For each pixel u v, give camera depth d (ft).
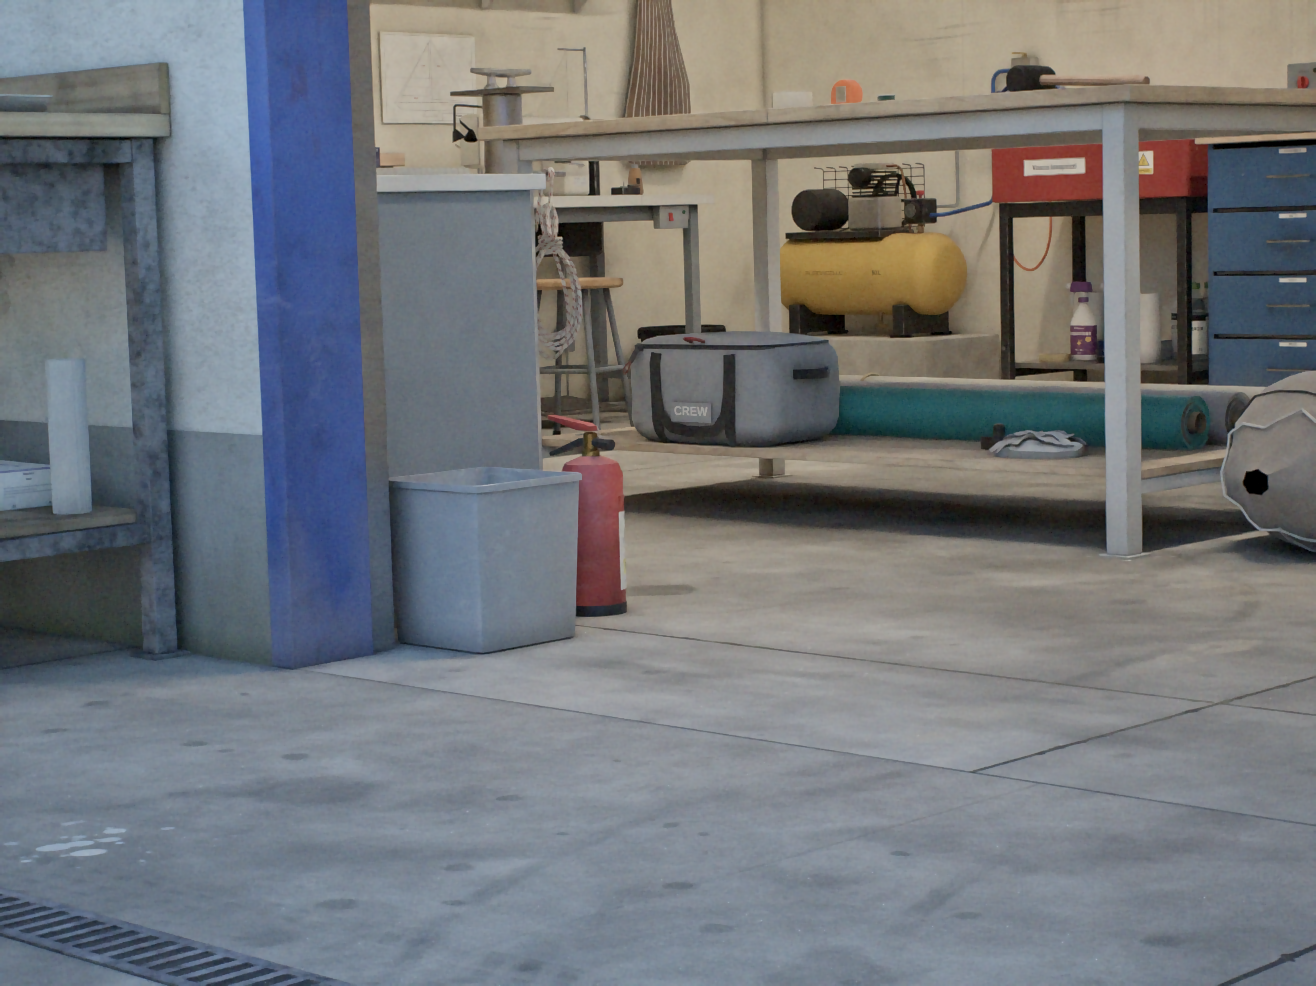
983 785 10.226
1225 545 17.188
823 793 10.162
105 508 14.091
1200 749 10.769
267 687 12.881
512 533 13.706
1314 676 12.355
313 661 13.461
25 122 13.049
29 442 14.847
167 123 13.655
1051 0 30.061
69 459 13.808
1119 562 16.508
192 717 12.140
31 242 13.379
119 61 13.937
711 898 8.640
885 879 8.824
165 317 13.872
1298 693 11.939
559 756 11.009
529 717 11.899
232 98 13.307
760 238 22.344
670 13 31.571
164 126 13.642
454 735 11.529
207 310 13.616
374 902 8.713
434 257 14.712
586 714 11.932
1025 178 28.442
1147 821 9.555
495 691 12.559
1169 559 16.583
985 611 14.639
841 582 15.957
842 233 30.984
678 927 8.298
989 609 14.708
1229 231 26.187
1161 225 29.333
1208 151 26.334
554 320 30.729
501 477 14.463
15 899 8.880
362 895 8.809
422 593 13.896
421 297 14.658
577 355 31.028
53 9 14.305
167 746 11.471
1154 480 16.873
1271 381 26.019
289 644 13.374
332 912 8.602
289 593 13.337
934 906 8.464
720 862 9.119
